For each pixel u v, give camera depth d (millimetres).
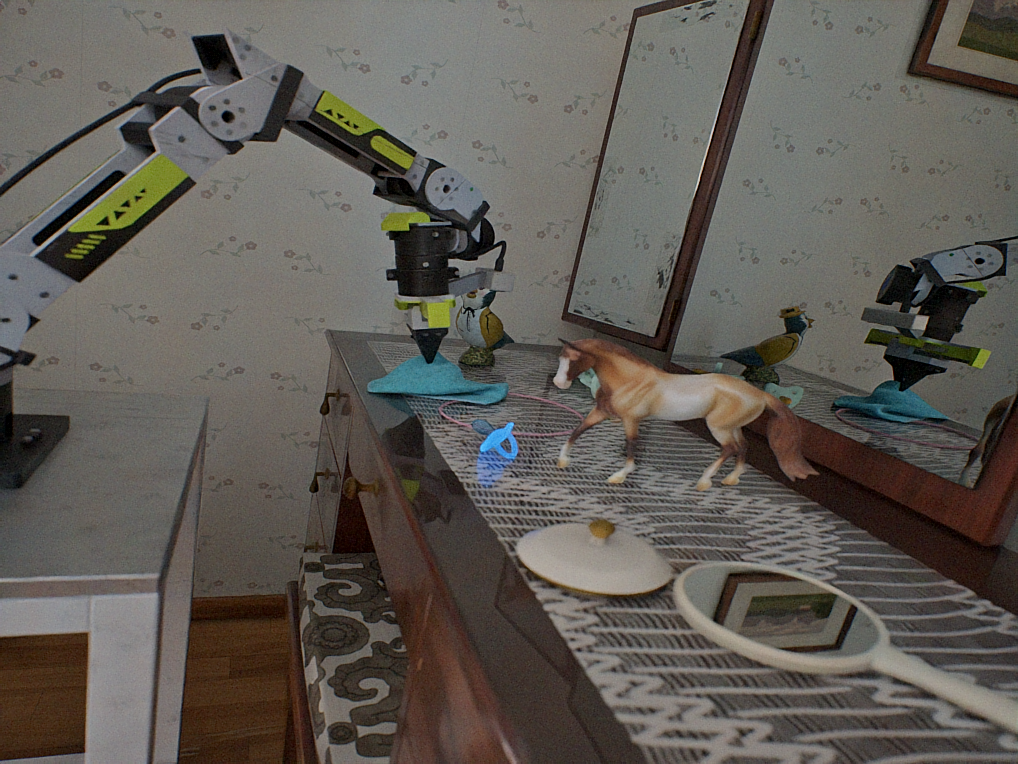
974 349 604
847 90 766
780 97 866
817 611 427
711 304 958
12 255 514
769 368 839
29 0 999
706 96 994
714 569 465
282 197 1176
